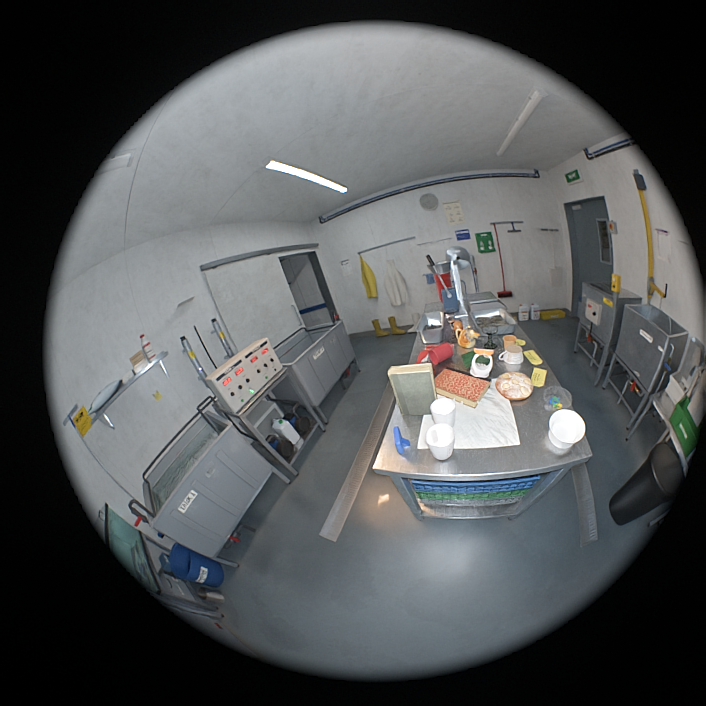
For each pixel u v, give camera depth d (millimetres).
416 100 489
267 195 1464
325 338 2147
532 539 475
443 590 415
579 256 1678
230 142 447
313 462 1583
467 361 852
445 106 526
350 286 3638
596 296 1015
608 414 782
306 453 1703
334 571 643
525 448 399
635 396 629
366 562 698
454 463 459
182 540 312
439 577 507
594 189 600
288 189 1546
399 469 499
